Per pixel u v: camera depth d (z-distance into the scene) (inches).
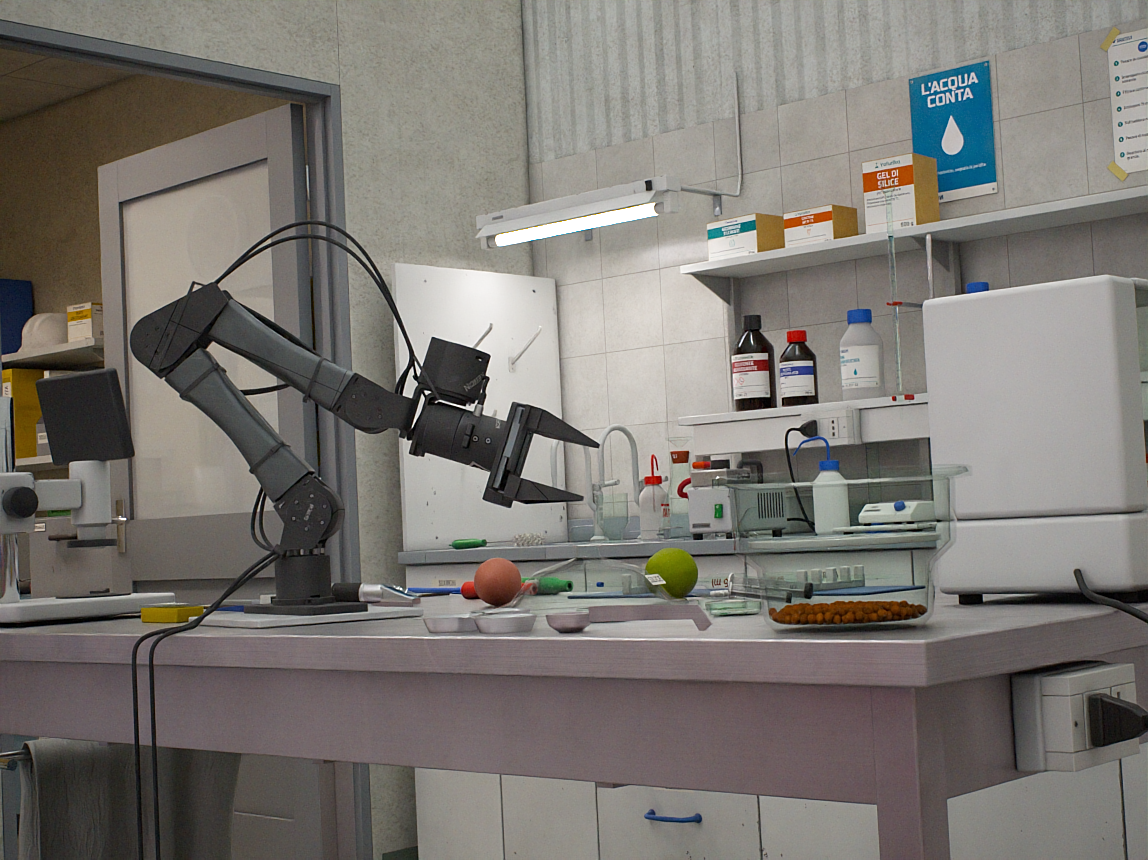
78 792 100.15
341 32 176.24
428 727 66.89
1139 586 63.51
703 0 179.13
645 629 62.21
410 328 175.36
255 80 167.83
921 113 161.58
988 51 157.19
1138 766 122.77
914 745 52.29
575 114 190.41
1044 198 153.44
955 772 54.44
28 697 85.88
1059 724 56.20
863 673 52.09
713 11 178.21
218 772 106.90
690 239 179.68
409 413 80.41
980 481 66.95
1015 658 54.50
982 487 66.89
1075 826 125.89
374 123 178.62
